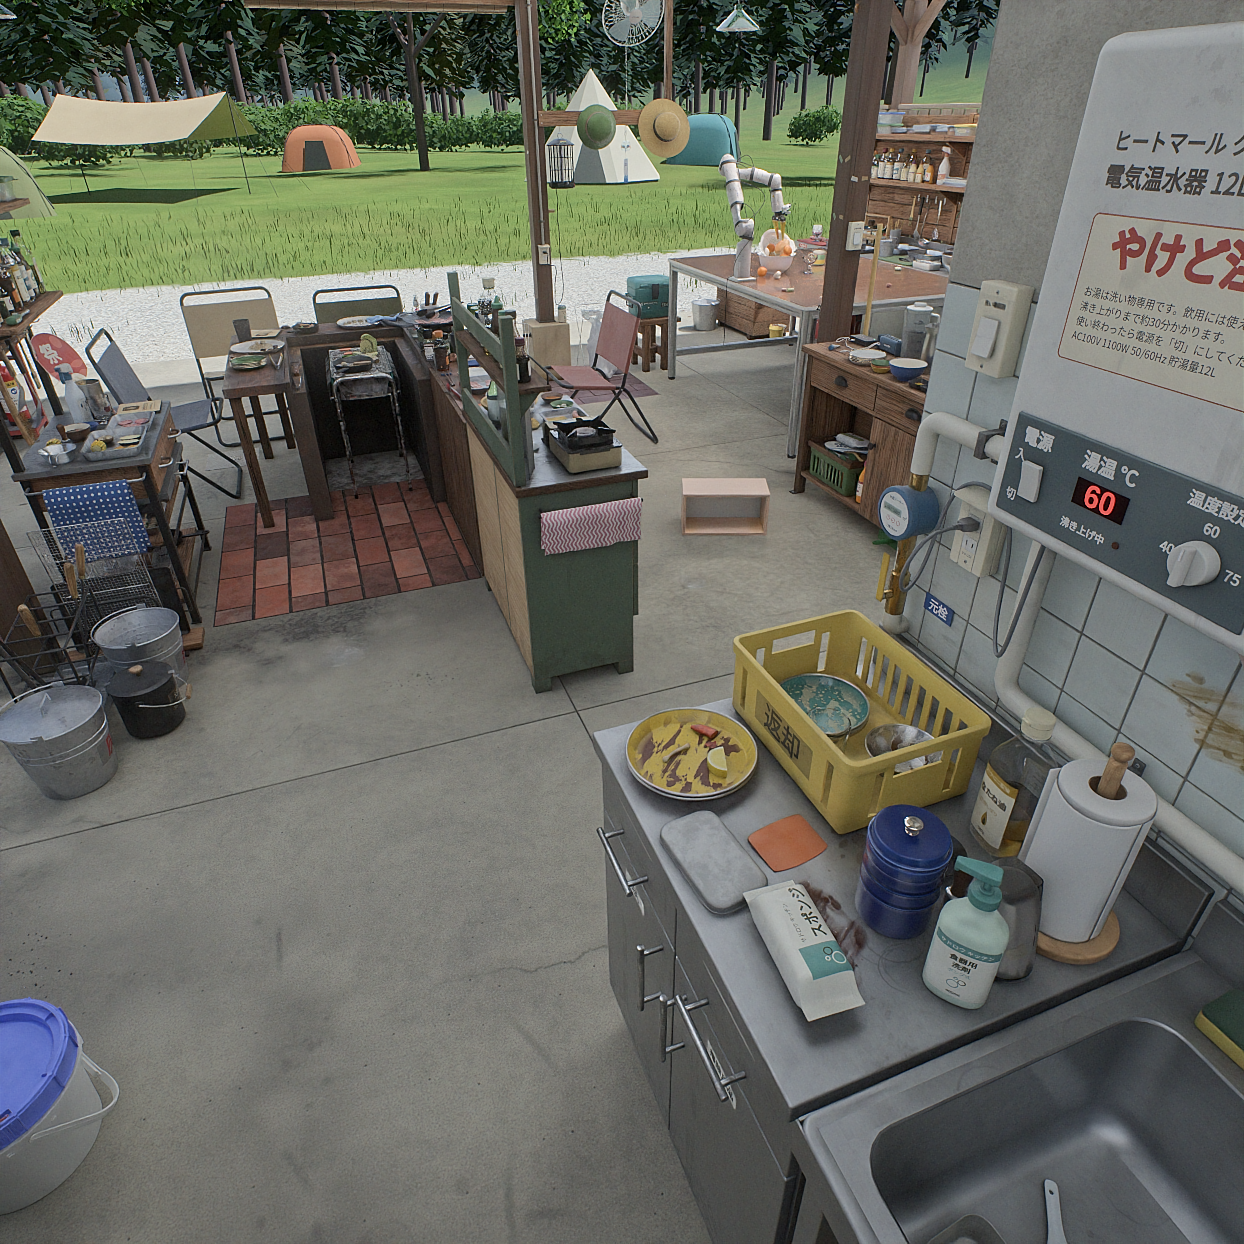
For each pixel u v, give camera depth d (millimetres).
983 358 1153
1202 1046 934
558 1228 1513
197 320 5068
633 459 2669
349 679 2996
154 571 3067
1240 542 684
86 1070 1775
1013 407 888
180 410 4450
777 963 1007
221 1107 1706
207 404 4466
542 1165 1604
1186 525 725
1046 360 834
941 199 5938
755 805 1266
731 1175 1201
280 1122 1679
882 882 1020
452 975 1960
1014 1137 1008
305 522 4154
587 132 5521
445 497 4345
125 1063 1788
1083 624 1121
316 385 4684
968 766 1235
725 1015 1076
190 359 7006
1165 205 690
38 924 2100
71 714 2409
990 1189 988
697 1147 1360
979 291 1177
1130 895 1113
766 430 5267
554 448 2677
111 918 2113
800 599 3445
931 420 1253
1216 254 659
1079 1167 1009
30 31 37397
